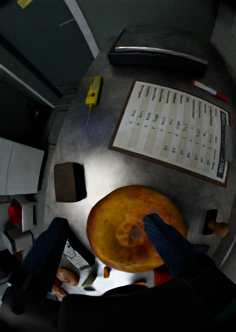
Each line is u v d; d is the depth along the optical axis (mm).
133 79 277
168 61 218
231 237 129
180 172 220
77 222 256
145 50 207
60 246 54
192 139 217
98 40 424
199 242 180
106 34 374
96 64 323
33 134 1425
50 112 1498
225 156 181
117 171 251
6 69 513
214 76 216
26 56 593
